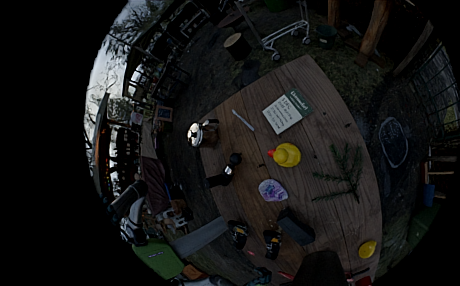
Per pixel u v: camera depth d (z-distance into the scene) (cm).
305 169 33.1
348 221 23.3
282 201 33.0
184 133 177.4
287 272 21.3
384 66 81.1
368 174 25.4
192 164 155.0
